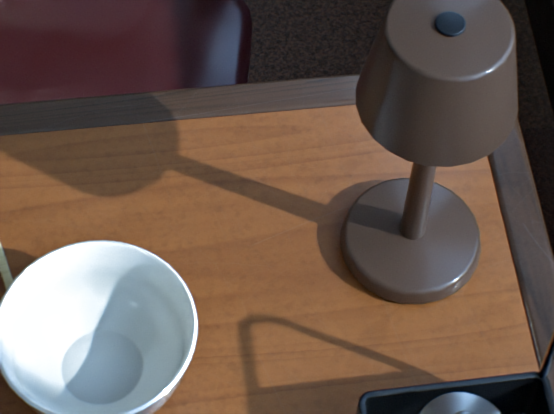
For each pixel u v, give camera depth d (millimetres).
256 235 948
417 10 772
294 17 2020
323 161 980
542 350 907
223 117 998
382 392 834
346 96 1009
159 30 1409
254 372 895
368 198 947
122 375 881
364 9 2030
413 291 912
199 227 950
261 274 933
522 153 987
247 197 964
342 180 972
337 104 1007
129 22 1414
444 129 775
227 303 921
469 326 915
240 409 882
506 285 932
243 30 1421
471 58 756
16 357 864
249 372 895
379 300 924
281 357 901
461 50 758
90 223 951
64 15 1417
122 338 895
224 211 957
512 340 911
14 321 864
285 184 970
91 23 1413
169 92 1008
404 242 925
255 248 943
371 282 917
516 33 2012
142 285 889
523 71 1977
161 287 879
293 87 1013
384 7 2033
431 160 791
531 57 1990
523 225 956
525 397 863
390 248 924
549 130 1925
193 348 838
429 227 932
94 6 1423
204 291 925
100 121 994
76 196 961
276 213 957
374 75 785
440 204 944
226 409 882
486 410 808
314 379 894
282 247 944
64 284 888
